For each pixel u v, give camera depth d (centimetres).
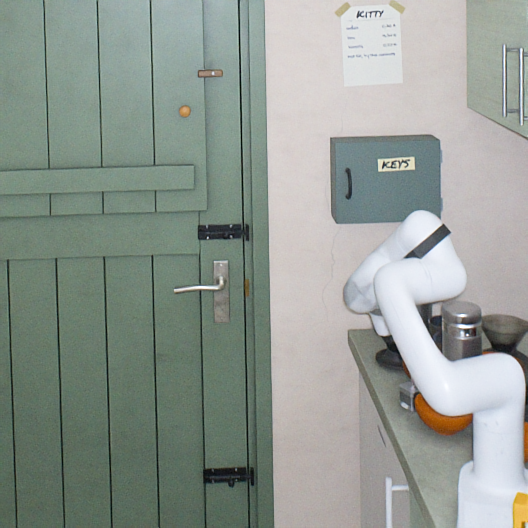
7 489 228.8
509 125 193.9
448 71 226.2
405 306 149.8
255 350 226.8
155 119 222.3
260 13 222.4
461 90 226.6
